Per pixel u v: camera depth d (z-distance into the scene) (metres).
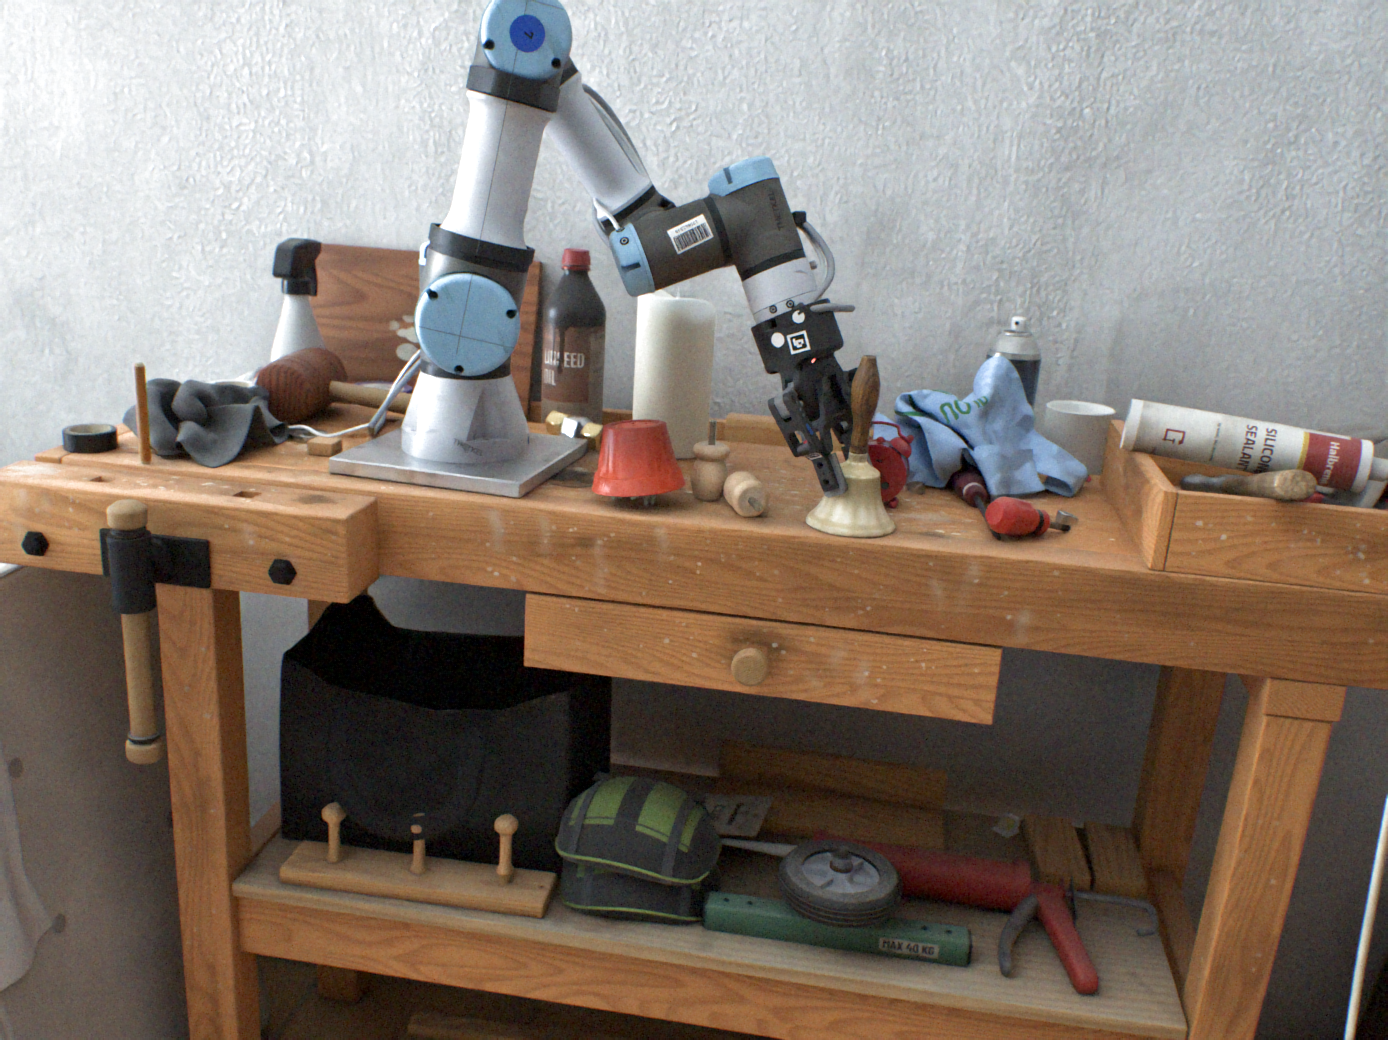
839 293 1.562
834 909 1.252
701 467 1.216
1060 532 1.195
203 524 1.141
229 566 1.149
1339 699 1.102
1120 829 1.550
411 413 1.282
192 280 1.705
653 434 1.169
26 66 1.659
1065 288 1.518
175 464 1.247
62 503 1.159
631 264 1.126
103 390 1.775
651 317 1.343
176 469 1.231
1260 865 1.161
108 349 1.754
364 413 1.506
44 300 1.750
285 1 1.577
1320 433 1.165
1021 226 1.506
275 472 1.240
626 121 1.548
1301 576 1.079
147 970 1.464
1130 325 1.514
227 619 1.304
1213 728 1.469
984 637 1.140
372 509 1.170
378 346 1.641
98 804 1.394
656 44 1.515
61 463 1.252
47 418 1.803
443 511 1.195
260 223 1.665
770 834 1.526
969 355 1.558
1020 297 1.529
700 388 1.370
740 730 1.760
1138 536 1.155
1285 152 1.433
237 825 1.376
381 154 1.609
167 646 1.294
